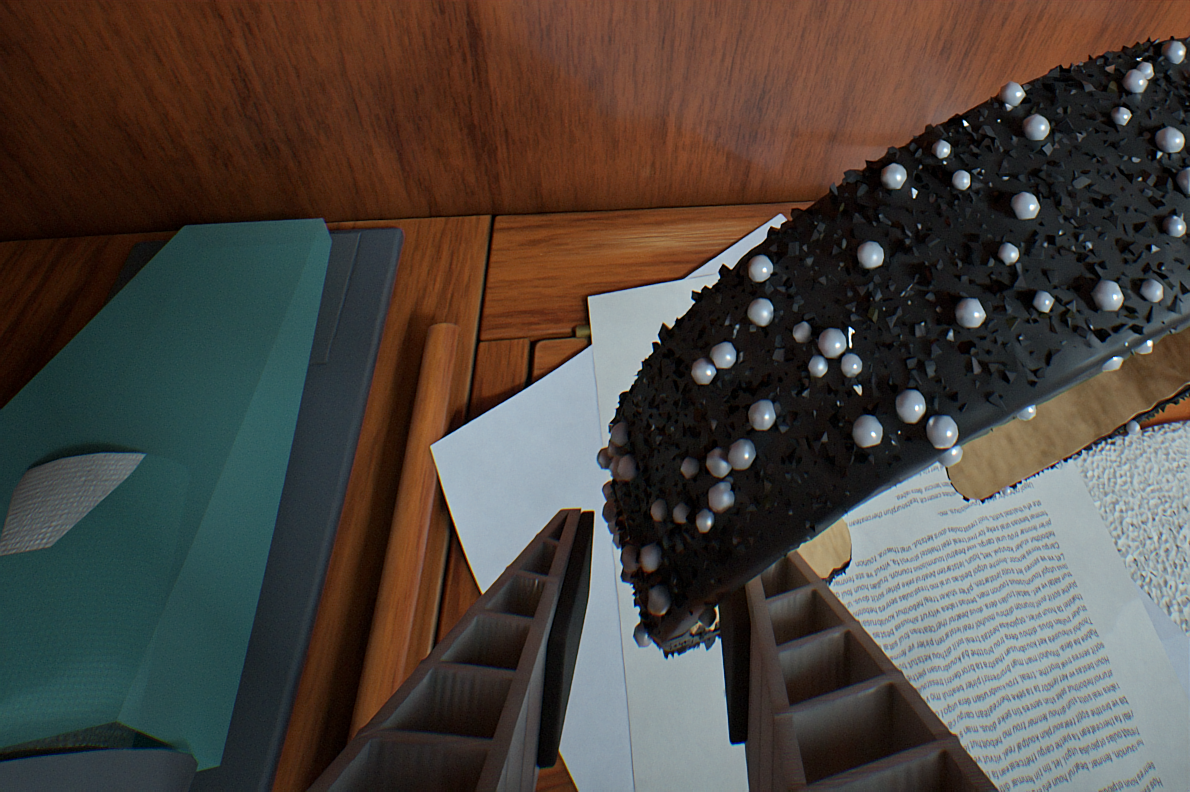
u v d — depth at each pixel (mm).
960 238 87
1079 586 349
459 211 439
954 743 69
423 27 347
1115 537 369
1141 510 379
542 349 390
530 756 81
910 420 79
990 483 197
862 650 83
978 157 93
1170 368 181
